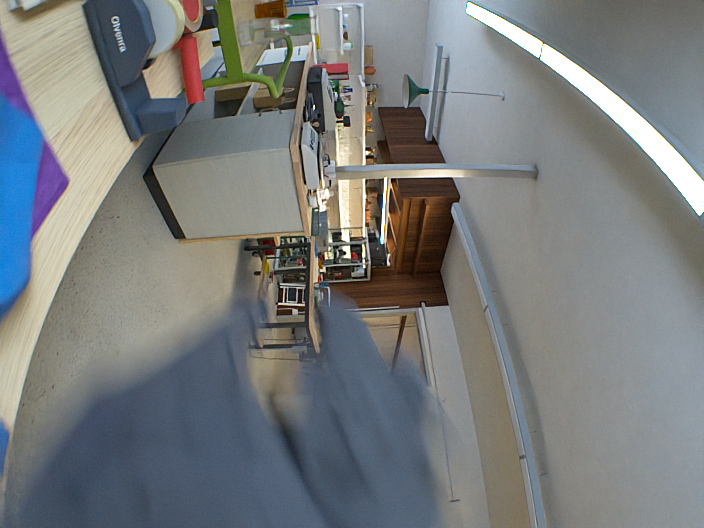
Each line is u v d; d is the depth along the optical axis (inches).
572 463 74.52
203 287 99.24
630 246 58.43
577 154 74.21
